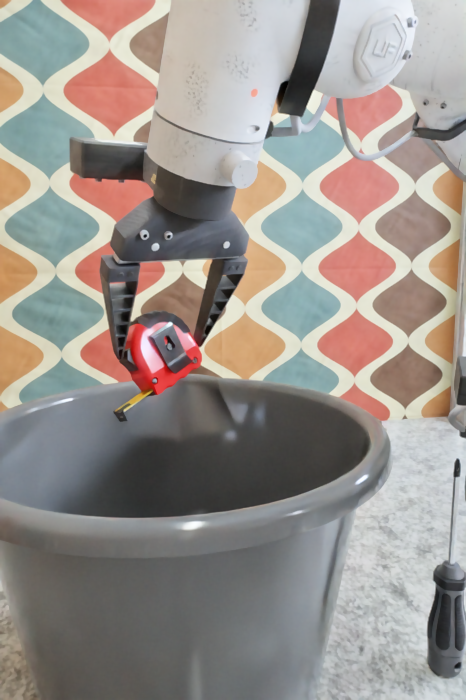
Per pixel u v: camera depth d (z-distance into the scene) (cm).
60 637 33.3
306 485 53.4
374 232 114.7
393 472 93.5
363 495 33.1
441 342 121.7
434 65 43.0
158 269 108.4
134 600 30.6
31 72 98.6
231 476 59.2
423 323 120.1
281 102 35.9
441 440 109.2
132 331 44.0
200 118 31.5
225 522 28.1
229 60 29.6
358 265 115.3
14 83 98.4
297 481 54.5
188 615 31.2
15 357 106.7
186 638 31.7
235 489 59.1
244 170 32.5
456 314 120.5
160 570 29.9
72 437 54.2
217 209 36.3
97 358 109.4
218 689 33.7
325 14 29.3
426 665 49.7
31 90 99.1
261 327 114.0
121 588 30.4
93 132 102.0
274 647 34.6
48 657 34.9
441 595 47.4
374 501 82.6
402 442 108.3
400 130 111.8
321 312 115.7
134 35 100.4
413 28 33.3
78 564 30.4
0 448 45.5
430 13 41.6
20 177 101.2
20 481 47.7
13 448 47.4
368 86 34.4
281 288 113.3
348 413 48.1
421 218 115.9
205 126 31.7
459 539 71.4
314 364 117.5
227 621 32.0
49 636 33.9
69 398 54.2
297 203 110.8
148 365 43.7
